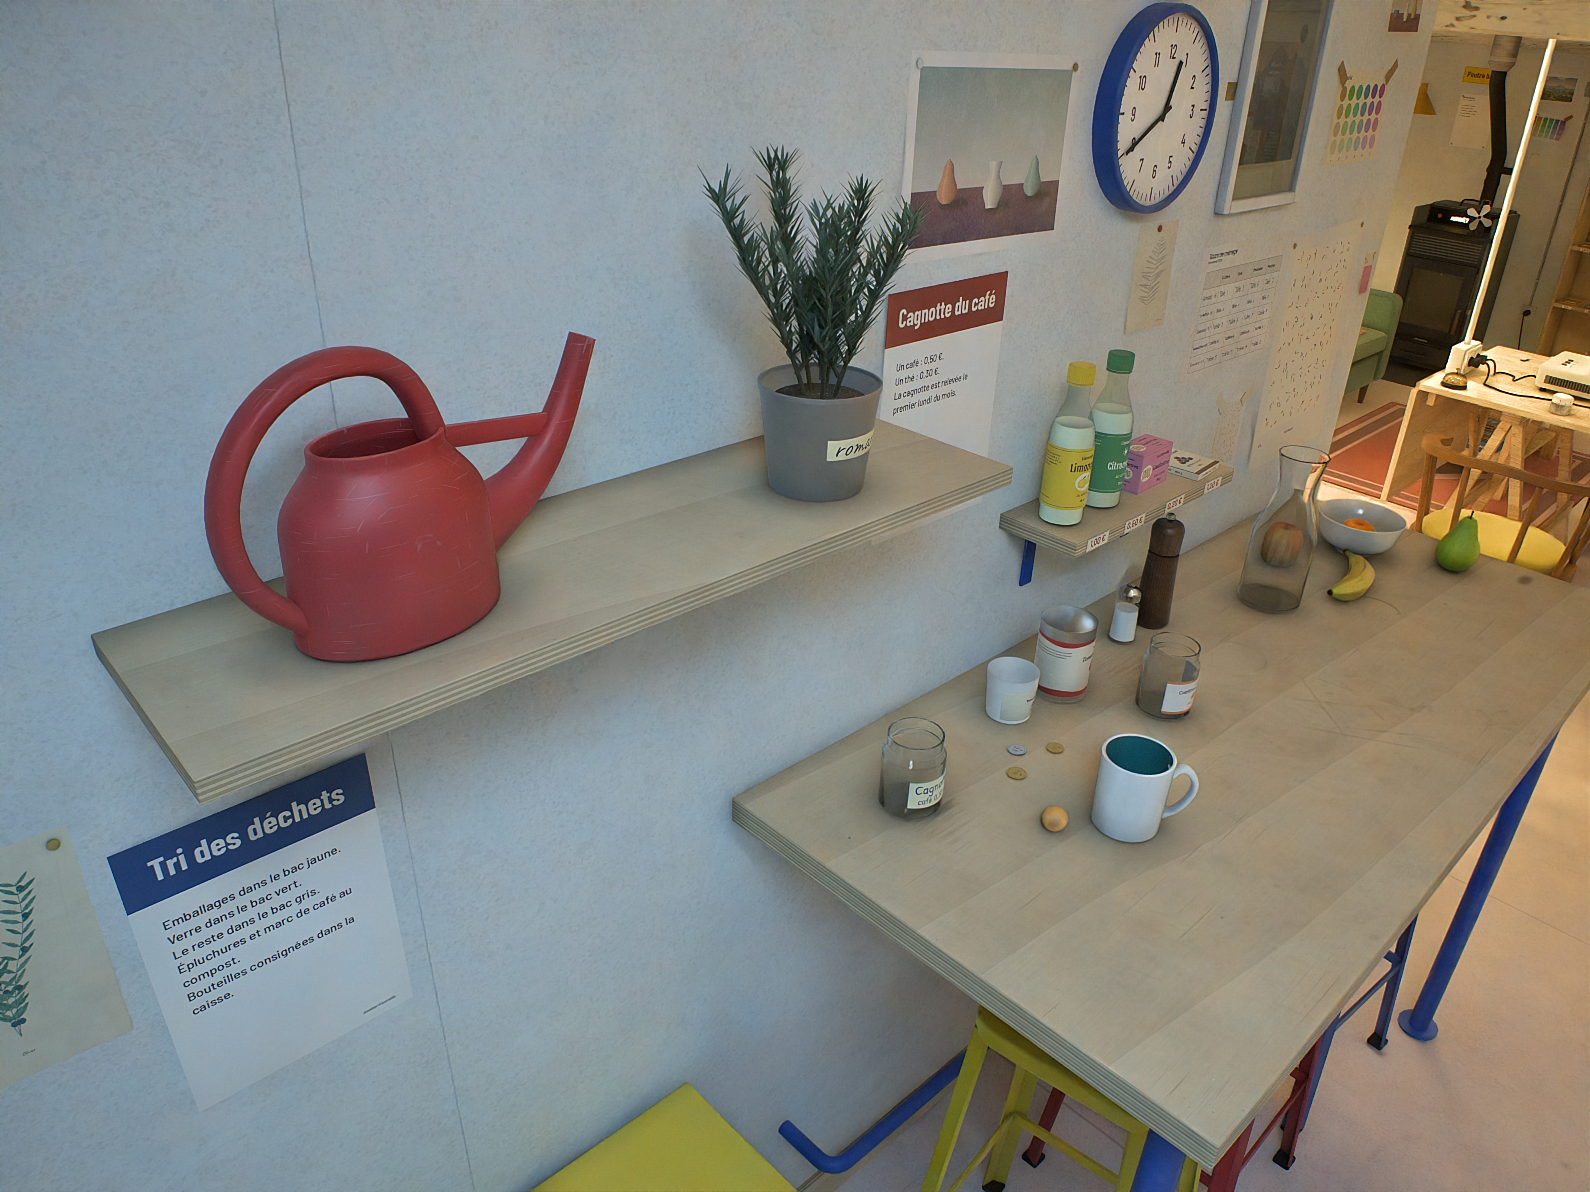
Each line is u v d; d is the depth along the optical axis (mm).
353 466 701
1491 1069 2193
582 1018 1303
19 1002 825
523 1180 1341
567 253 919
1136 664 1608
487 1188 1299
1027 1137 2051
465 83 807
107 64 651
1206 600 1787
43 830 794
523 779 1101
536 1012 1243
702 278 1024
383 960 1059
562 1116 1347
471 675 738
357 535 704
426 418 743
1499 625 1742
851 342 965
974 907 1169
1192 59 1394
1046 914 1162
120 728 807
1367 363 5740
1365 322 5820
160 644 758
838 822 1284
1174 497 1581
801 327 991
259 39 703
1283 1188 1963
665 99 927
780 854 1280
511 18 812
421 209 821
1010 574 1593
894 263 909
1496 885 2675
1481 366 4048
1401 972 2130
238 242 742
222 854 900
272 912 953
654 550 907
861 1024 1798
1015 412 1451
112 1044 894
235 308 757
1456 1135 2058
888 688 1486
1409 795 1352
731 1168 1357
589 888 1227
